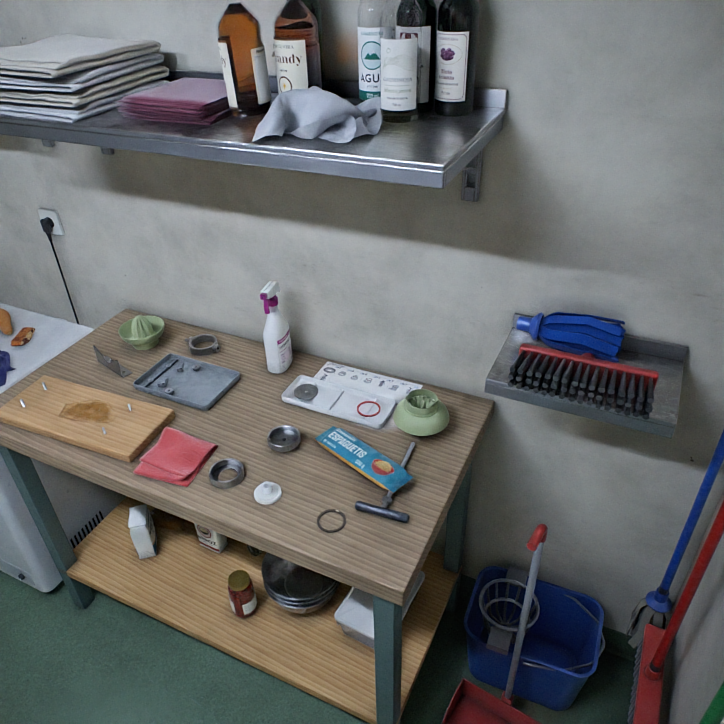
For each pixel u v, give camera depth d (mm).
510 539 1966
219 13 1451
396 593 1241
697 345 1372
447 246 1513
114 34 1611
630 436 1571
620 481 1659
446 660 2027
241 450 1578
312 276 1750
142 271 2059
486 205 1414
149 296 2111
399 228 1545
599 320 1367
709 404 1433
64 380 1810
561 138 1268
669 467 1569
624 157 1235
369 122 1229
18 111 1430
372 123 1214
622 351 1434
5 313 2158
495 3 1191
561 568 1934
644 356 1415
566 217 1349
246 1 1407
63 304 2361
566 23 1157
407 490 1444
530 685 1847
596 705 1893
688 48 1097
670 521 1656
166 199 1839
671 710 1490
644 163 1225
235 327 2004
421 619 1906
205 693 1976
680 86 1132
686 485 1575
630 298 1382
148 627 2171
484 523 1979
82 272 2204
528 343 1478
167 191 1820
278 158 1144
